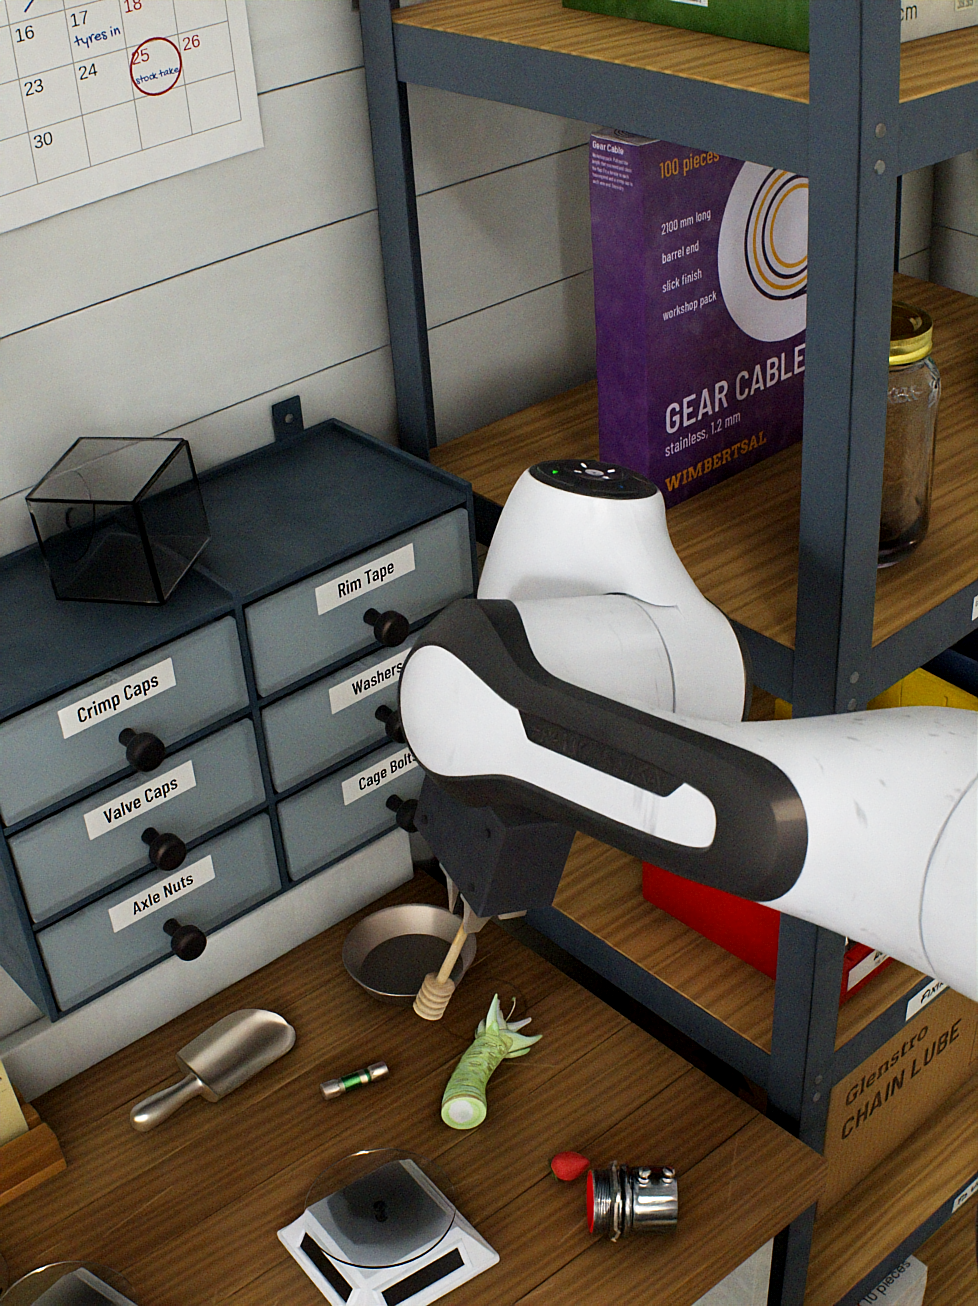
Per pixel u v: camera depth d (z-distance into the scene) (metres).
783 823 0.646
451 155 1.214
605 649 0.797
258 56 1.072
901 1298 1.744
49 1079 1.275
